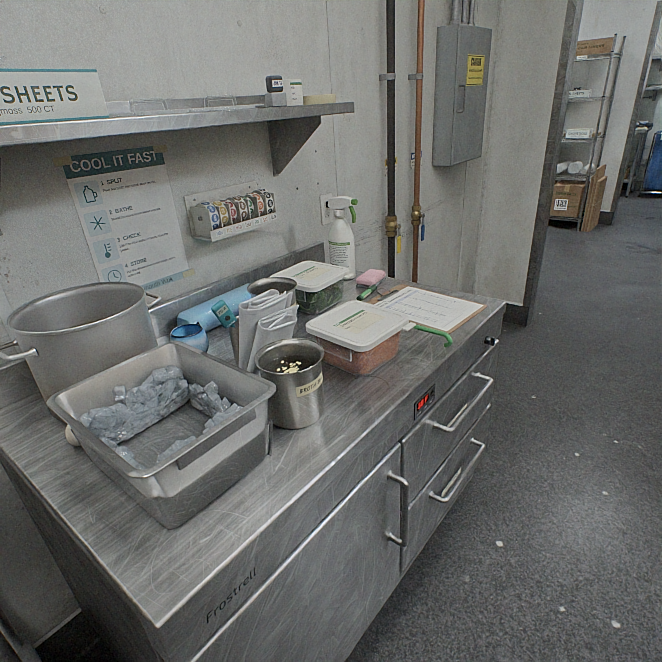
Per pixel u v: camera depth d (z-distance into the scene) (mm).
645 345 2790
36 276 1032
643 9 4332
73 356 858
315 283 1299
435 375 1061
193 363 897
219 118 1020
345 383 1015
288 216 1610
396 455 1013
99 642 1407
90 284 1051
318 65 1540
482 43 2178
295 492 738
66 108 829
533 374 2582
